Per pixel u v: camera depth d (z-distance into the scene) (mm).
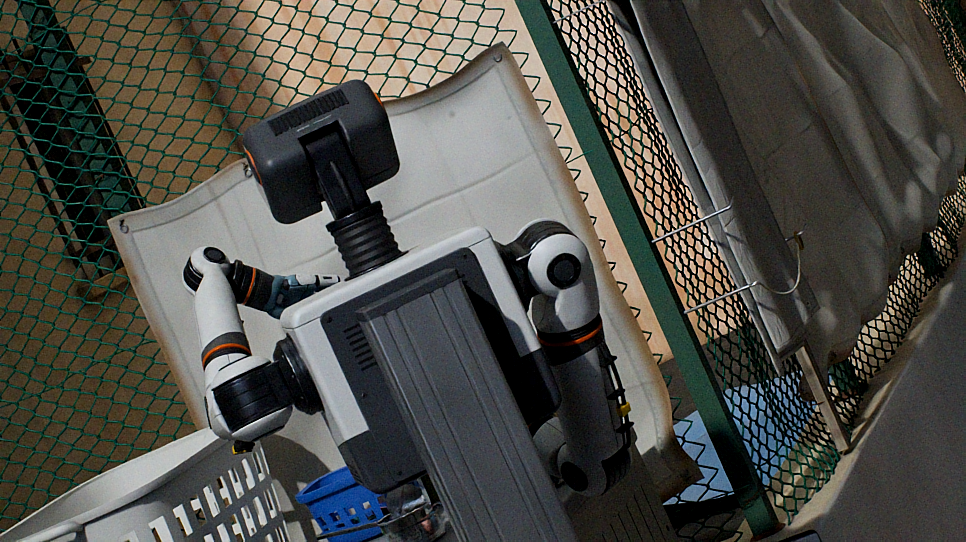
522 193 4273
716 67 5157
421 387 3231
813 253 4990
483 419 3245
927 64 7138
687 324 4272
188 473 4028
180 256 4486
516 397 3356
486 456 3245
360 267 3398
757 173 4790
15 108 8098
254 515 4209
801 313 4447
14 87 7826
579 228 4256
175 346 4521
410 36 8991
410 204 4328
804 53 5740
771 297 4322
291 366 3378
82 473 7372
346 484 4197
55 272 4572
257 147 3384
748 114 5255
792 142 5403
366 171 3440
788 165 5349
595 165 4246
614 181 4243
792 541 4194
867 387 5267
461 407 3240
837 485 4442
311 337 3317
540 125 4237
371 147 3411
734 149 4545
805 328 4604
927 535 4914
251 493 4221
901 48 6865
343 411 3323
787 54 5605
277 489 4502
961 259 6364
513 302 3363
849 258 5416
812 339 4957
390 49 9021
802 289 4558
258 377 3382
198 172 8862
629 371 4285
